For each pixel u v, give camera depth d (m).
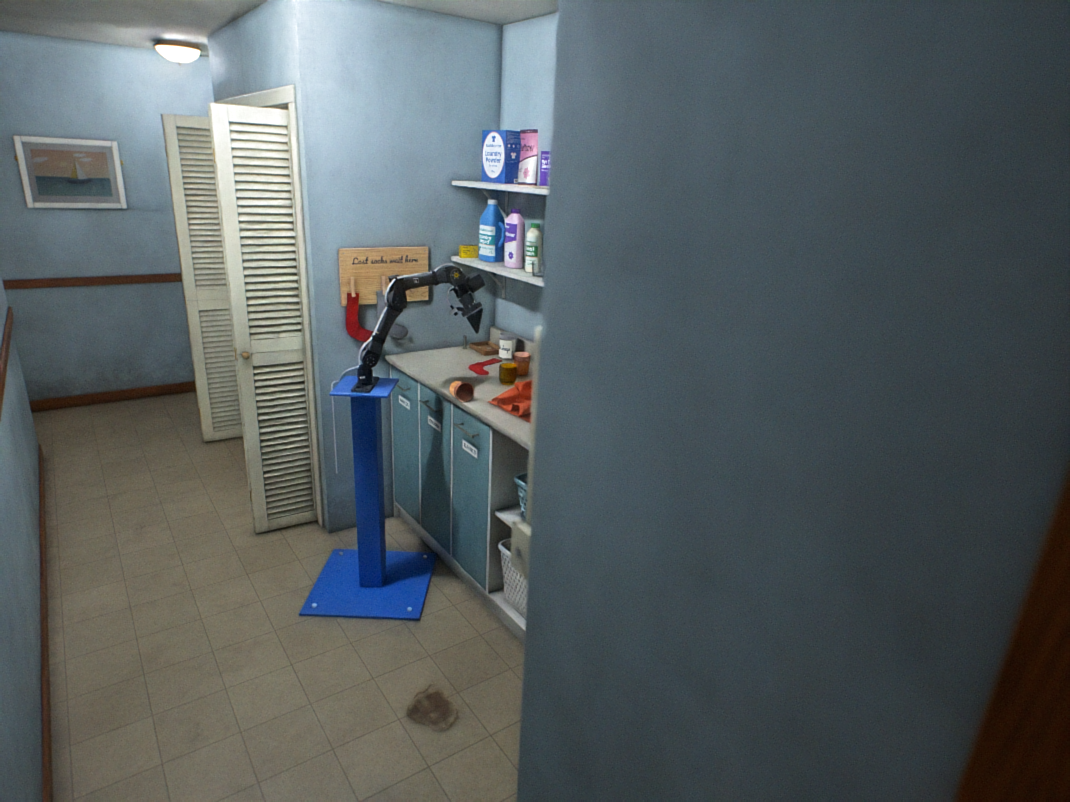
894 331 0.667
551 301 1.130
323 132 2.804
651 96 0.879
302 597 2.893
